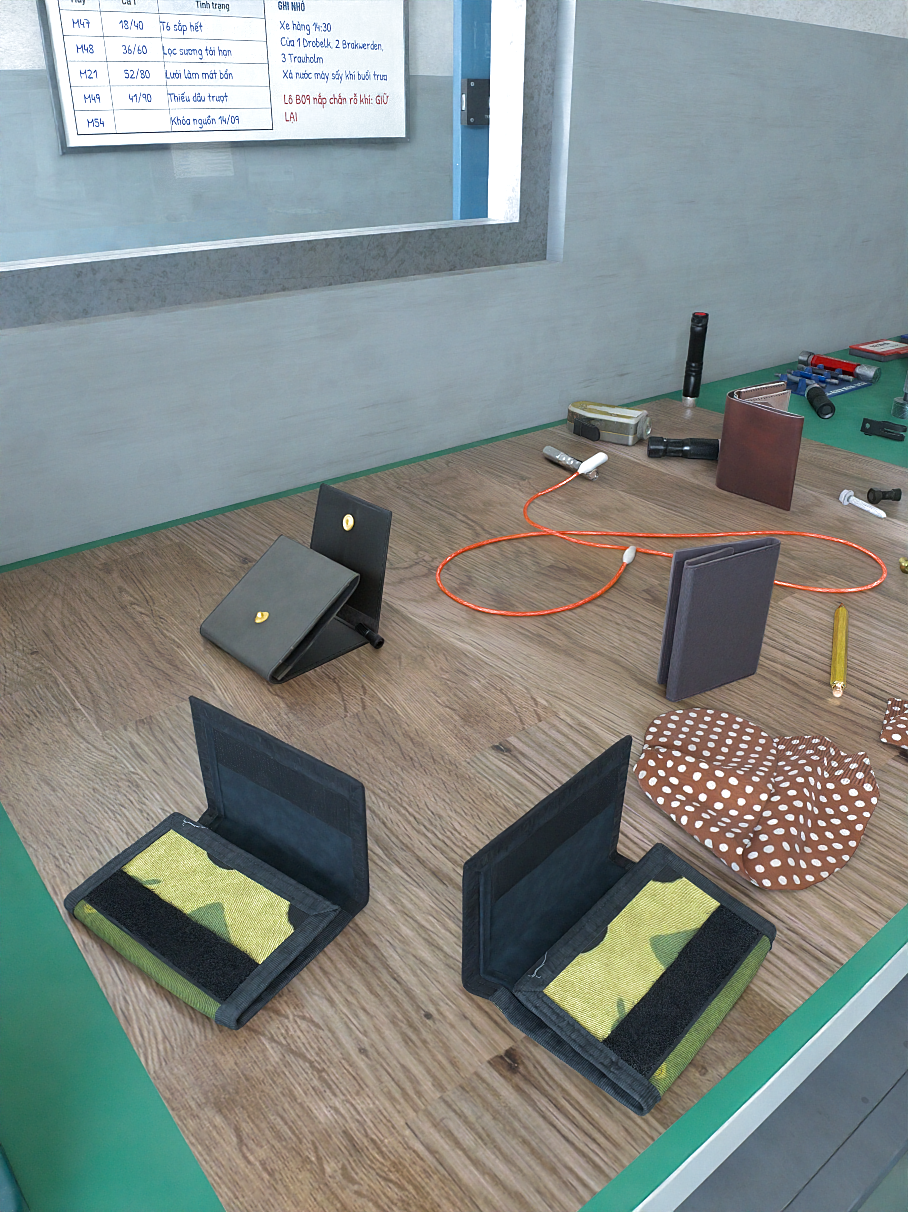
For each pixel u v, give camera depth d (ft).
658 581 2.663
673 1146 1.202
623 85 3.632
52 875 1.630
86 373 2.761
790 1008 1.390
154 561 2.771
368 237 3.295
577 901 1.574
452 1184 1.156
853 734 2.011
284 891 1.516
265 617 2.254
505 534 2.951
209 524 3.017
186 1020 1.370
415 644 2.347
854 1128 3.362
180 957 1.423
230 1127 1.221
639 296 4.166
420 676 2.216
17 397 2.660
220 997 1.361
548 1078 1.289
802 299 4.996
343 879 1.585
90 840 1.711
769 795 1.768
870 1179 3.192
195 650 2.317
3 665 2.249
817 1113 3.419
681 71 3.797
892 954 1.482
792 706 2.107
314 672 2.229
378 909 1.569
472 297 3.573
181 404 2.993
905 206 5.311
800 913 1.558
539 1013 1.322
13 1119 1.225
